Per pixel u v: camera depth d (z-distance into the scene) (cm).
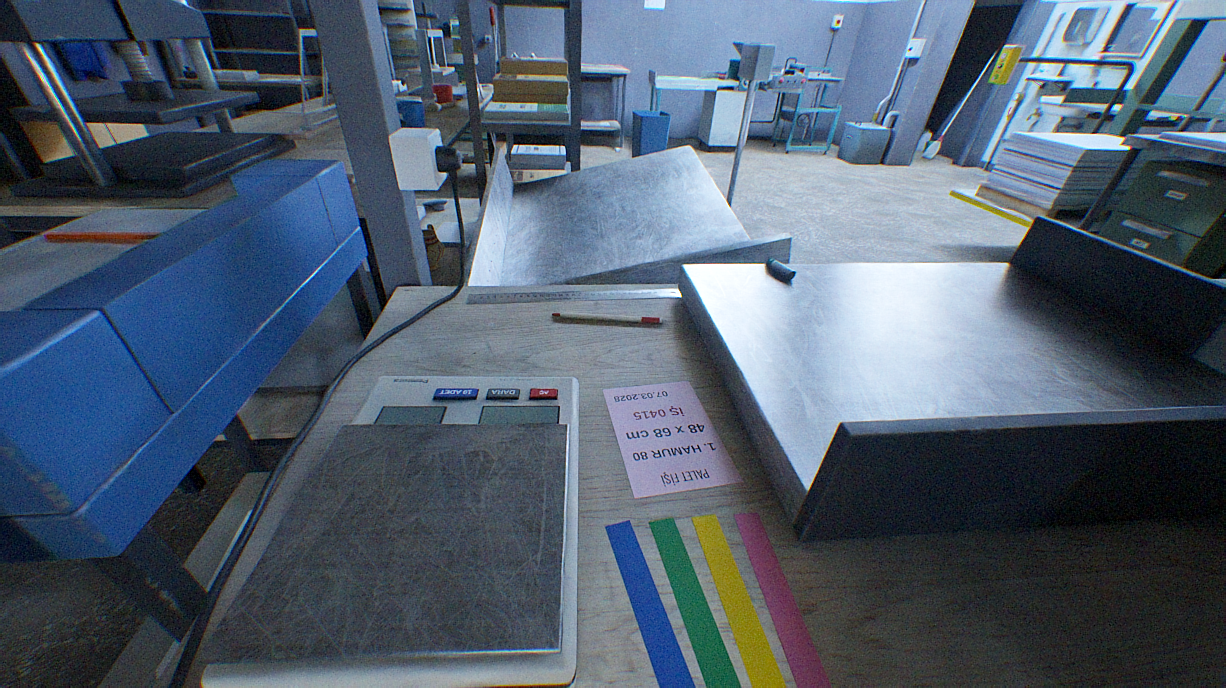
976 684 29.3
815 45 598.1
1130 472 34.8
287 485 39.8
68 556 37.1
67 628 106.9
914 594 33.9
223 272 50.3
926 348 52.7
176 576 44.6
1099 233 243.9
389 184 64.0
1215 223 201.4
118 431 38.0
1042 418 31.5
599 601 32.7
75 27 84.9
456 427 38.4
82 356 35.3
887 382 47.1
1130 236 230.7
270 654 24.2
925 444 30.5
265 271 57.5
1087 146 261.0
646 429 47.0
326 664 25.5
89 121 90.5
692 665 29.6
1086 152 255.7
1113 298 61.0
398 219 66.9
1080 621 32.8
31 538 35.5
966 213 403.2
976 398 45.5
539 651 24.9
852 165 544.9
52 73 82.5
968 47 571.2
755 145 624.7
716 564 35.3
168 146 110.4
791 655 30.2
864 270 70.2
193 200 93.7
